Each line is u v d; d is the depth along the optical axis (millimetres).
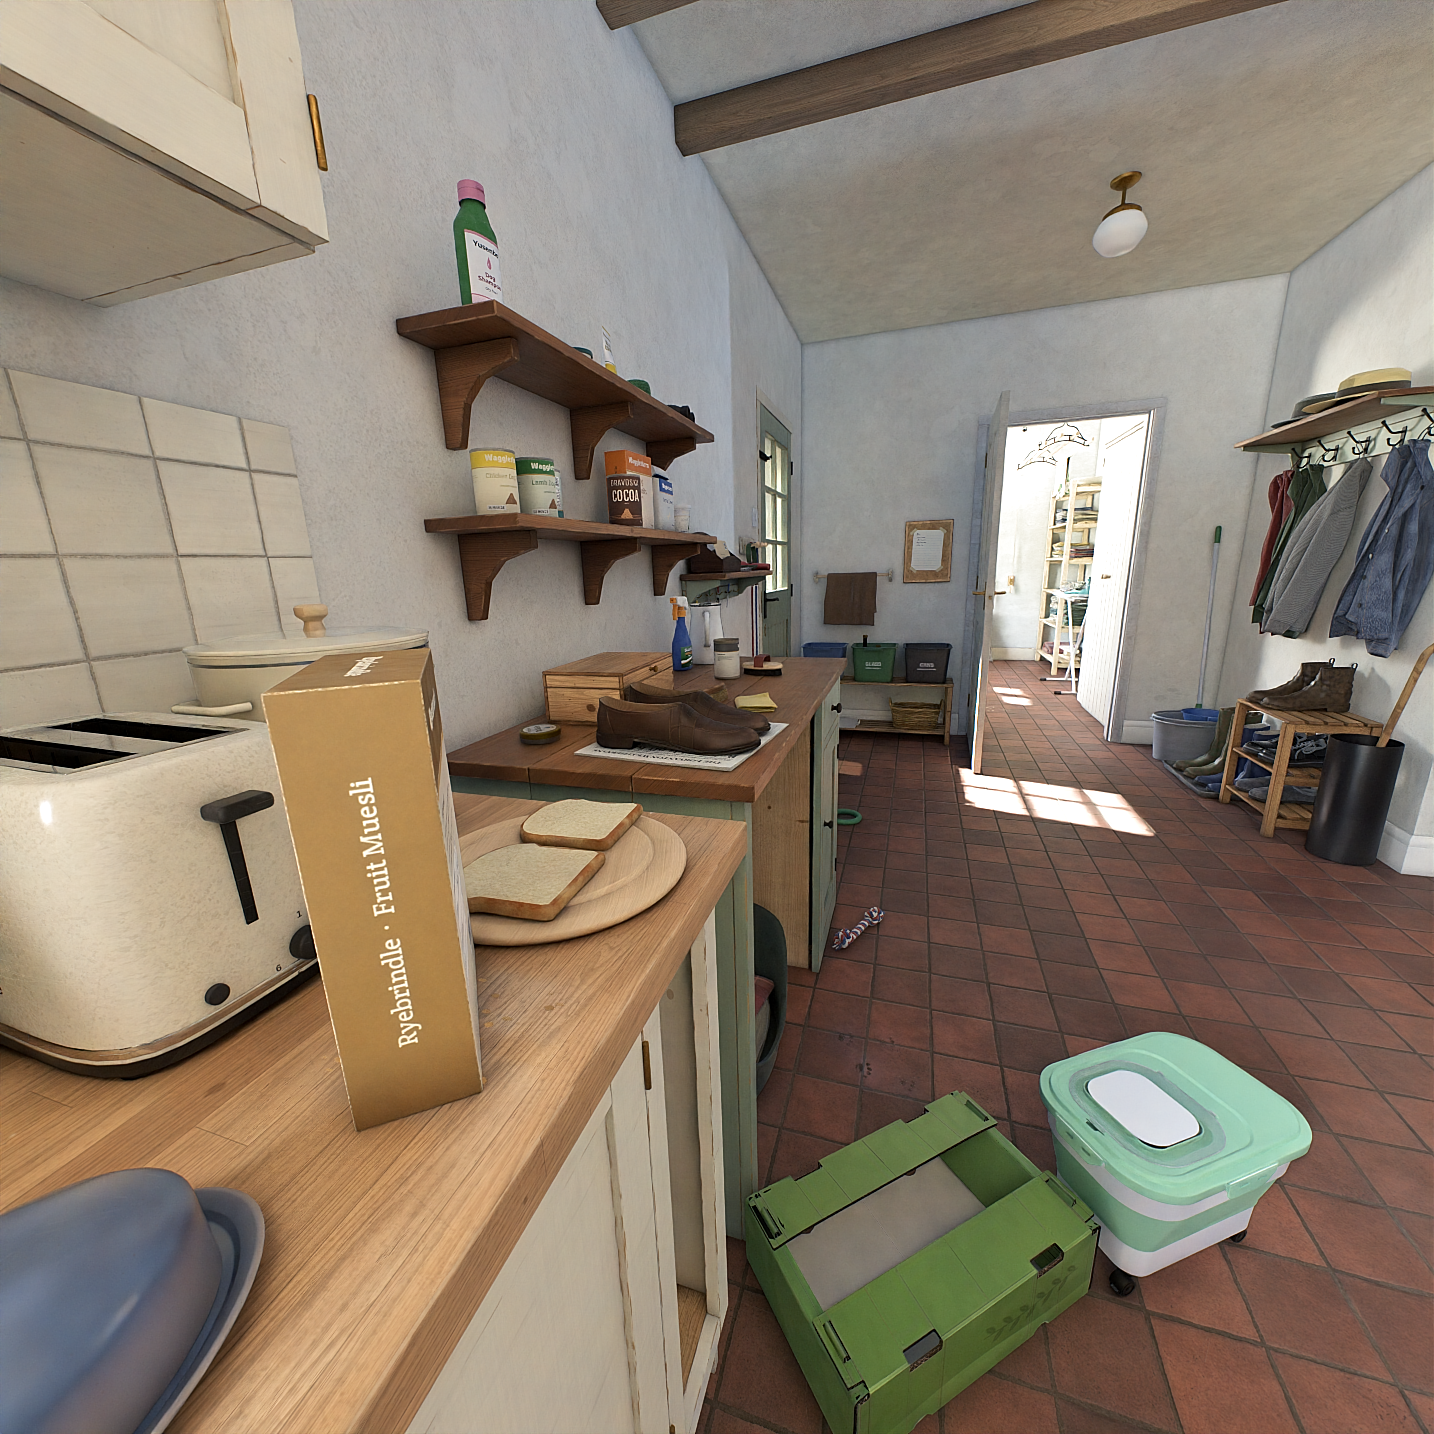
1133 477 3946
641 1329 587
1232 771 2944
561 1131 348
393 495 973
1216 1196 952
